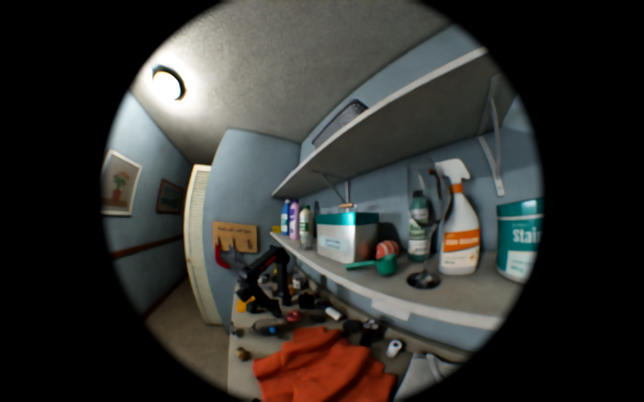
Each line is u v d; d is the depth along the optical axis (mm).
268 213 1015
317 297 605
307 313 424
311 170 491
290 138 1228
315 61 370
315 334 261
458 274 75
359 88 553
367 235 307
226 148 828
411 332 136
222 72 266
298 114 871
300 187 753
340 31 165
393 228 367
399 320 202
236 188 870
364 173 510
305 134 1175
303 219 595
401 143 262
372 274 199
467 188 151
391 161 375
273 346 160
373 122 208
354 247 273
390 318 235
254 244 866
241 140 928
